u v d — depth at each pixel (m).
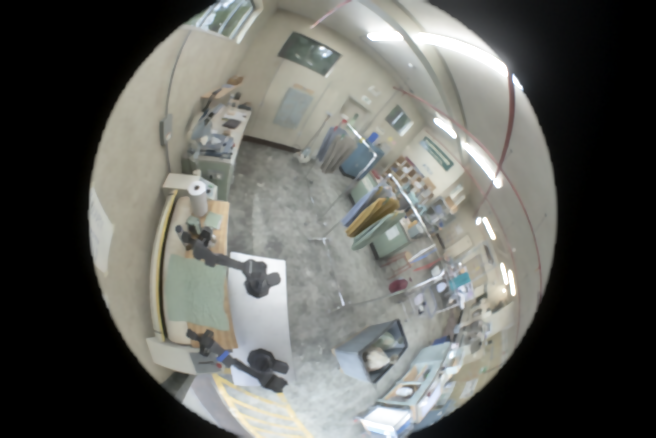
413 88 2.067
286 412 0.479
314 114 2.977
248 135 2.909
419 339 2.134
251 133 2.896
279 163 3.163
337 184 3.968
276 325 0.827
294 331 1.400
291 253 2.071
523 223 0.704
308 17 0.842
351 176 4.633
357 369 0.938
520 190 0.622
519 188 0.638
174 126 0.592
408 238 2.396
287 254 2.026
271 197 2.475
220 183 1.430
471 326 2.396
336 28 1.105
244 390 0.555
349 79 2.329
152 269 0.358
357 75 2.249
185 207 0.720
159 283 0.412
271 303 0.916
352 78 2.311
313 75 2.134
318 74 2.125
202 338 0.302
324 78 2.239
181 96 0.471
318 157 2.624
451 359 1.063
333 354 1.304
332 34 1.297
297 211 2.617
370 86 2.521
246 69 1.590
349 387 1.035
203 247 0.438
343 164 4.467
